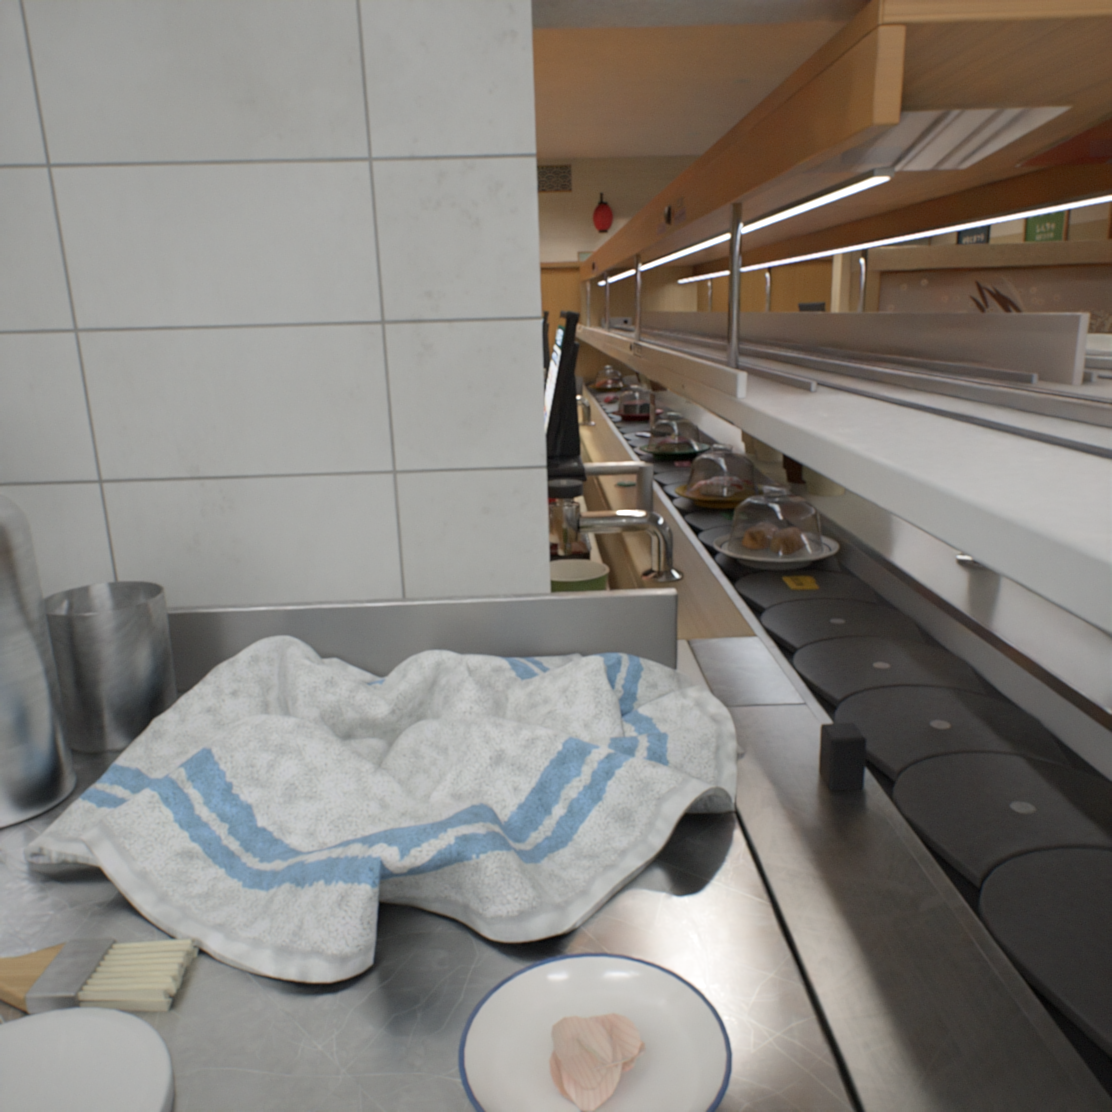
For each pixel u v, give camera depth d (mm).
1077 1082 369
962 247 2459
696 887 427
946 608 879
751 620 911
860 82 621
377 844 381
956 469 437
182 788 470
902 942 441
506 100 592
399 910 417
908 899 472
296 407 636
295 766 480
